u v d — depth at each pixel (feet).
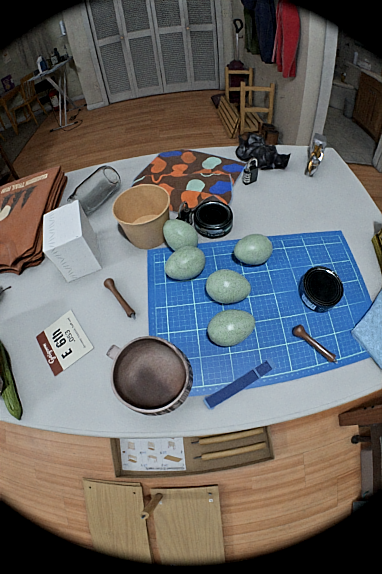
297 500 2.384
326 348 1.335
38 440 3.121
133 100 9.391
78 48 6.708
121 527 2.269
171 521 2.316
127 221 1.874
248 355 1.375
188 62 8.142
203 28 6.698
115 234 1.928
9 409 1.173
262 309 1.509
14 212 1.963
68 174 2.471
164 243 1.838
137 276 1.715
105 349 1.469
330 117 7.786
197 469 2.872
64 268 1.614
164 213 1.614
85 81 8.198
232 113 6.485
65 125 8.751
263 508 2.406
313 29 2.736
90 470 2.892
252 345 1.403
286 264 1.655
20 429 3.202
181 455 3.004
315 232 1.775
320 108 4.388
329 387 1.220
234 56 7.807
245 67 7.079
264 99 6.453
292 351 1.356
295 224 1.838
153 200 1.845
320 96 4.116
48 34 6.754
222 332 1.280
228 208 1.819
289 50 3.531
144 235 1.671
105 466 2.939
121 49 7.275
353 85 7.270
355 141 6.795
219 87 9.348
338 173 2.156
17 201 2.068
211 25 6.566
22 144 8.764
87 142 7.591
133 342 1.214
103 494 2.597
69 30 5.812
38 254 1.782
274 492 2.535
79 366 1.419
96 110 9.313
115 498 2.567
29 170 7.245
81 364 1.425
